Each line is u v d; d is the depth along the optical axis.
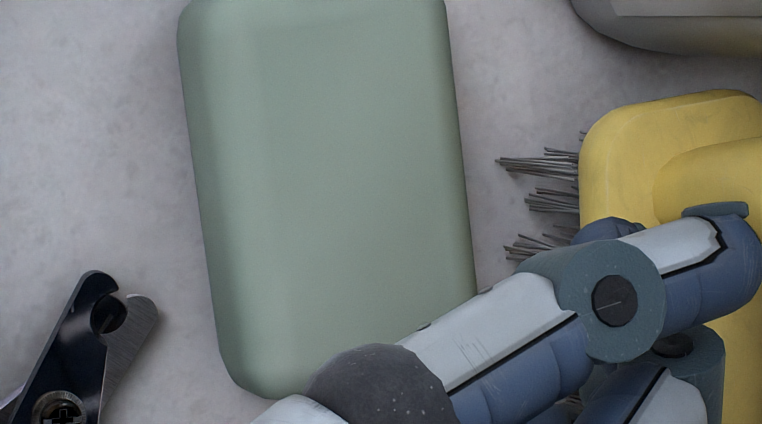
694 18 0.310
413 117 0.304
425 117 0.305
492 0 0.341
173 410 0.315
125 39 0.302
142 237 0.308
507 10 0.343
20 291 0.297
